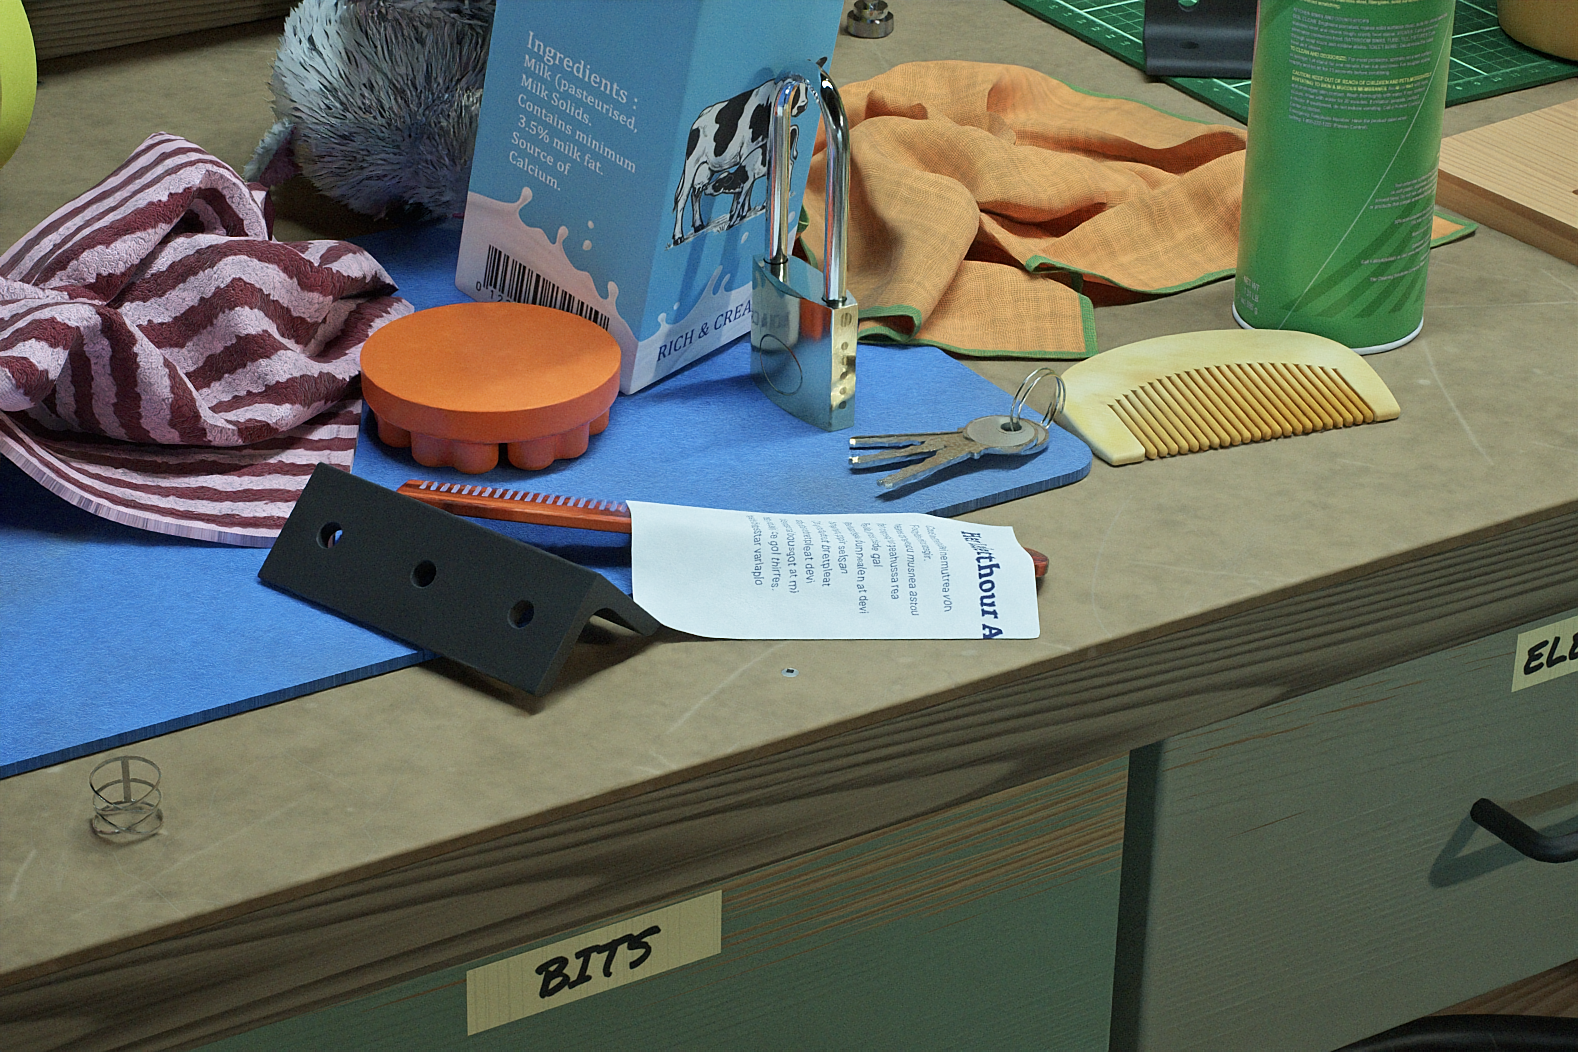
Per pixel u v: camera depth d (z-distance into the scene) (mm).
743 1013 1203
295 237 1447
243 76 1590
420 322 1310
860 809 1166
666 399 1322
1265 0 1342
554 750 1126
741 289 1343
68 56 1606
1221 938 1309
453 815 1094
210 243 1291
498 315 1316
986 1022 1264
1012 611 1195
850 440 1294
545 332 1305
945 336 1375
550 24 1277
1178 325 1396
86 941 1034
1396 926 1356
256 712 1142
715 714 1146
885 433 1303
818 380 1297
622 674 1166
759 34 1269
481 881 1098
